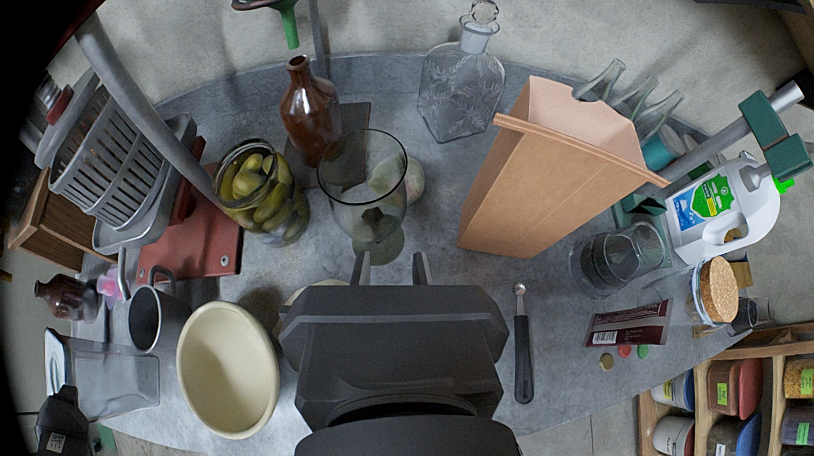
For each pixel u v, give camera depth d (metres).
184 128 0.168
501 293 0.397
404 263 0.368
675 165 0.387
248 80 0.275
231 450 0.235
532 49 0.376
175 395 0.218
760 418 0.805
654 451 1.256
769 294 0.876
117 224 0.118
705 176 0.431
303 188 0.339
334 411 0.084
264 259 0.311
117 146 0.077
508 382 0.372
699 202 0.454
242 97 0.300
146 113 0.086
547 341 0.401
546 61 0.404
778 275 0.825
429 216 0.391
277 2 0.100
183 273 0.252
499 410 0.360
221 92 0.265
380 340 0.111
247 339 0.270
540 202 0.252
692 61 0.354
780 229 0.793
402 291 0.135
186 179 0.188
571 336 0.413
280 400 0.280
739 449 0.722
